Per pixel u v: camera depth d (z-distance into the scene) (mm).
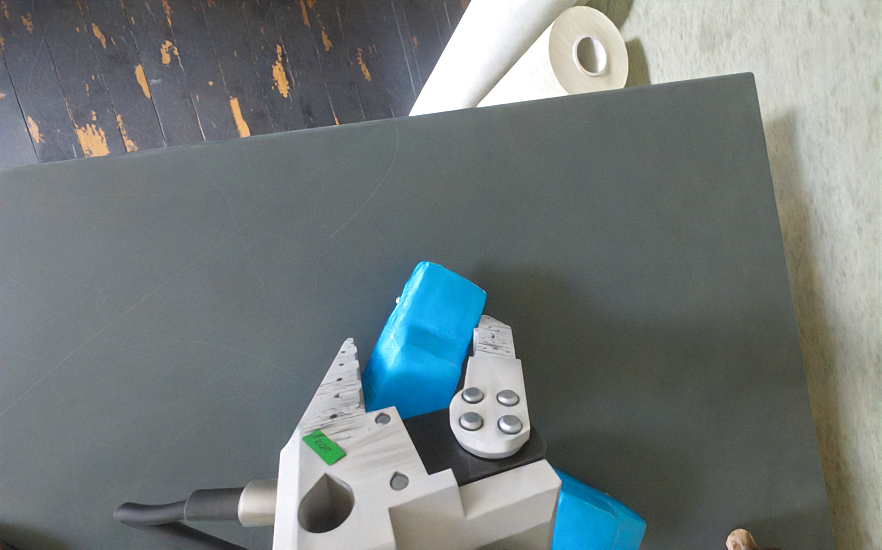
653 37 412
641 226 223
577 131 208
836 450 355
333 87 993
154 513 94
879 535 341
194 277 149
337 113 997
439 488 81
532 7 399
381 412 103
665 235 230
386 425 98
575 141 208
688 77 389
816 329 344
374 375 146
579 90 376
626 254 220
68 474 136
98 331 139
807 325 350
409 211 177
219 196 151
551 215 203
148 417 144
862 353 318
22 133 789
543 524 82
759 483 258
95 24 828
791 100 318
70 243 136
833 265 321
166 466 146
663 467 229
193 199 149
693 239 237
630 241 221
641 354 224
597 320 213
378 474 84
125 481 142
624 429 220
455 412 97
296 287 161
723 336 246
